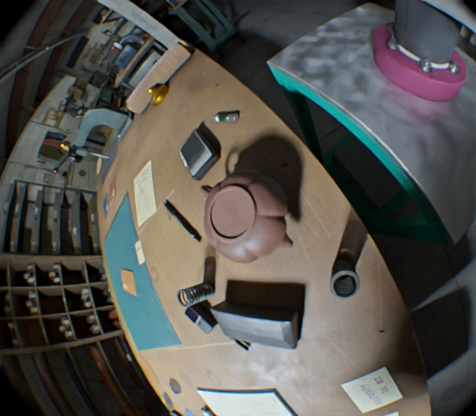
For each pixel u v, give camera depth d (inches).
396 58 4.84
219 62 64.52
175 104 15.20
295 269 8.09
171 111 15.33
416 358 3.90
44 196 50.78
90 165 78.01
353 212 7.07
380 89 6.88
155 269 13.62
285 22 49.34
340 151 26.40
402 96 6.19
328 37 8.49
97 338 35.84
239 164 10.33
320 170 8.00
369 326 5.83
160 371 13.21
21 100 36.05
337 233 7.33
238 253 6.72
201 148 11.11
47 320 28.21
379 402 3.89
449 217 4.82
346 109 7.96
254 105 10.31
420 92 5.22
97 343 35.79
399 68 5.09
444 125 4.87
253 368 8.28
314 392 6.15
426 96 5.13
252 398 7.55
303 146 8.52
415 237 9.14
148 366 14.51
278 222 6.40
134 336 16.03
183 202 12.41
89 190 73.06
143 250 14.87
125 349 43.19
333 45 8.32
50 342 21.44
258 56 53.59
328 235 7.53
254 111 10.25
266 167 9.44
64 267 44.53
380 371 4.73
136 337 15.73
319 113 40.87
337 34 8.12
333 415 4.97
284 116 45.87
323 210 7.77
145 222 15.01
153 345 13.66
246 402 7.68
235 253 6.77
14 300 16.08
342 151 26.23
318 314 7.18
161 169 14.50
